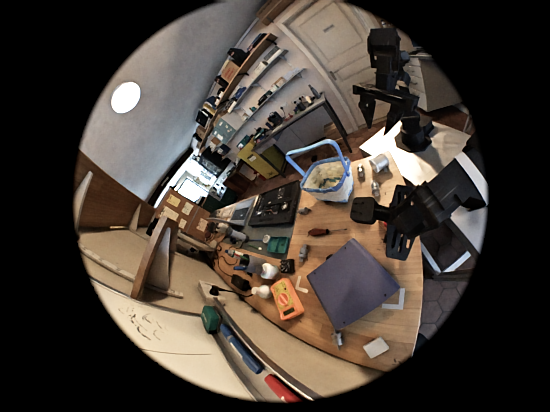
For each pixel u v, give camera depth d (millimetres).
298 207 577
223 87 1326
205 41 530
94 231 153
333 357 135
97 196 159
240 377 63
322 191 365
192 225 1791
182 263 589
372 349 100
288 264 412
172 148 2000
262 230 672
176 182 4180
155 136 1151
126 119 492
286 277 403
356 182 419
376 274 187
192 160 3756
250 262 446
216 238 1156
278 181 2624
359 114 1526
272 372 64
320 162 472
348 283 219
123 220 392
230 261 728
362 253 238
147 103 620
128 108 413
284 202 628
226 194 3747
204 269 719
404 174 377
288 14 485
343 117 1606
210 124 2031
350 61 894
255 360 84
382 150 517
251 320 294
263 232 655
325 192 364
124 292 103
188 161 3900
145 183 1594
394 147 463
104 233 205
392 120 159
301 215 537
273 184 2710
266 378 53
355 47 701
